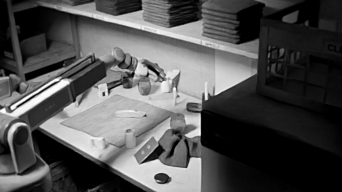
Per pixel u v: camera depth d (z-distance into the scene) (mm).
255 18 1793
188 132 2091
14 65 2734
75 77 1626
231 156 1347
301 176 1195
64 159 2939
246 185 1359
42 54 2887
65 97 1583
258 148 1262
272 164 1218
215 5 1772
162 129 2123
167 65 2465
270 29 1259
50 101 1524
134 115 2214
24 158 1424
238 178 1371
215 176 1439
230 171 1383
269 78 1402
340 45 1140
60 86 1559
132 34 2563
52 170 3220
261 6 1796
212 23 1802
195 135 2065
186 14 2010
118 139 2046
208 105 1339
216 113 1330
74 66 1636
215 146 1377
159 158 1887
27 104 1469
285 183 1250
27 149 1426
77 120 2220
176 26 1998
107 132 2107
